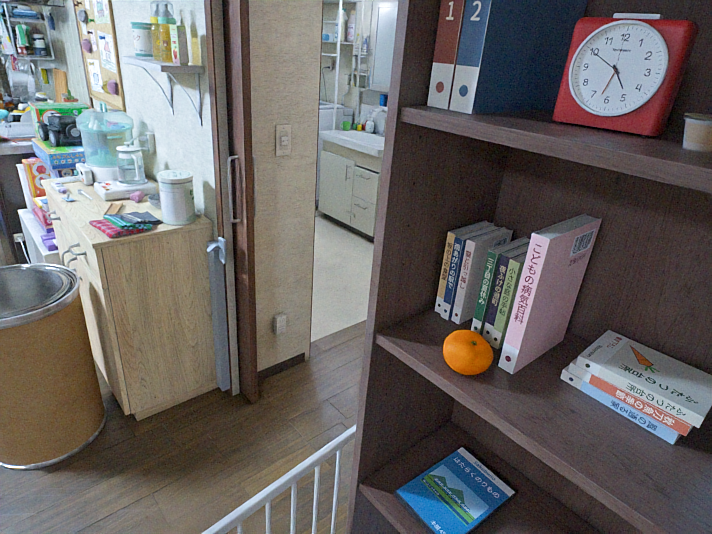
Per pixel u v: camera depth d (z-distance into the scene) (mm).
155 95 2021
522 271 613
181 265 1849
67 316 1649
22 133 2926
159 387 1999
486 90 565
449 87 578
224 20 1521
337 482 1051
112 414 2015
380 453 897
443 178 701
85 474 1741
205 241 1878
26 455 1718
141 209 1917
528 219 792
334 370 2386
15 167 2805
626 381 596
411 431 948
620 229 684
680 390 583
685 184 378
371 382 783
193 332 2006
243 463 1834
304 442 1950
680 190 615
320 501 1708
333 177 4038
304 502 1700
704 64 566
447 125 541
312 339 2617
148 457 1828
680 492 502
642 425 588
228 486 1737
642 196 651
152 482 1730
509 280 673
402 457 947
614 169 416
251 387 2087
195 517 1618
